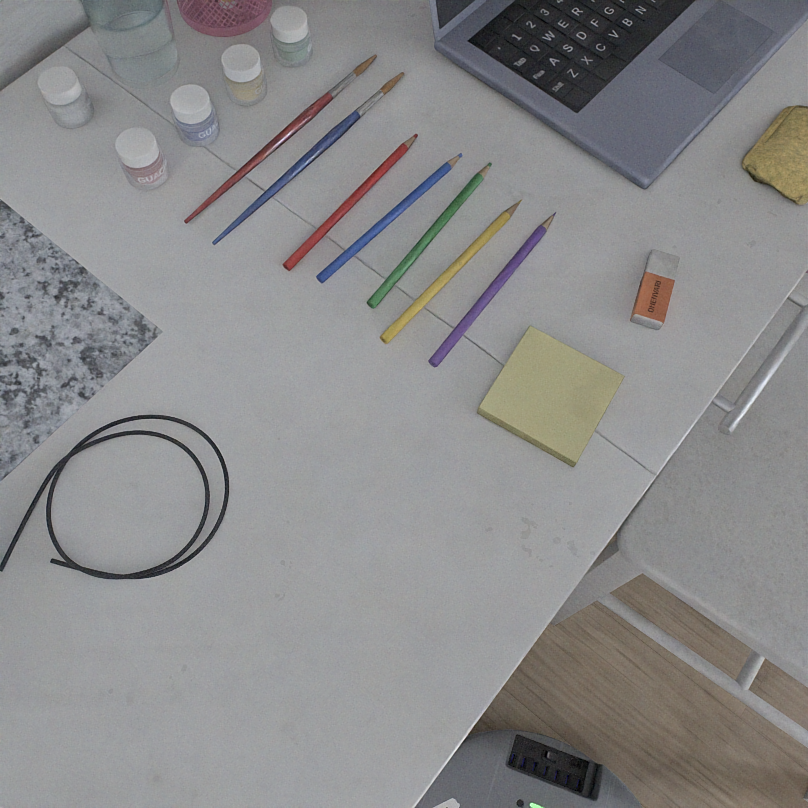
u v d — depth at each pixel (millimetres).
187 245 603
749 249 615
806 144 636
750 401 642
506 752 1005
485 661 490
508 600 505
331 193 625
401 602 503
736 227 622
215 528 515
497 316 586
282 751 467
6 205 611
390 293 591
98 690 478
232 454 538
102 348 566
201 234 607
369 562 512
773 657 787
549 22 681
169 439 538
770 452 855
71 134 641
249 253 601
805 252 615
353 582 507
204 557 511
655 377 569
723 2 697
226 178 628
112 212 613
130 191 621
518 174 637
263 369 564
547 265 604
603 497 533
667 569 803
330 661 488
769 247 616
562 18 683
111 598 499
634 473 541
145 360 564
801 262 611
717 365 575
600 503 532
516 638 496
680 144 635
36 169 627
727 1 698
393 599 504
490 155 644
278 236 608
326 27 694
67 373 557
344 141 645
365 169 635
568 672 1197
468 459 541
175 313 580
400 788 461
